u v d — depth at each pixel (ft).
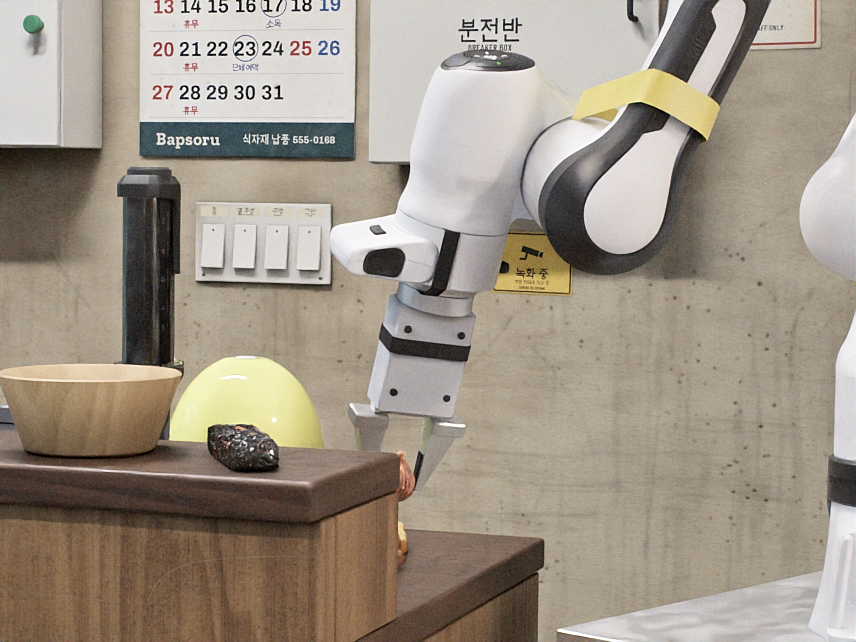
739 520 10.218
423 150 5.470
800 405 10.094
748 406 10.173
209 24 10.928
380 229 5.549
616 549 10.419
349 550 5.282
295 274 10.843
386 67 10.220
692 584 10.308
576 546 10.483
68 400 5.340
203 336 11.058
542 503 10.526
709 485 10.254
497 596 6.472
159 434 5.552
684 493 10.296
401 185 10.667
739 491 10.210
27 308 11.376
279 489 5.075
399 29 10.188
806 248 10.043
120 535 5.278
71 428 5.369
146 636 5.271
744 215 10.128
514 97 5.407
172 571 5.238
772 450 10.148
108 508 5.227
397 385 5.660
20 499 5.300
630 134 5.235
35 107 10.764
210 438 5.477
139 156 11.117
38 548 5.353
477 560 6.500
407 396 5.679
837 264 5.451
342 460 5.440
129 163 11.137
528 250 10.472
